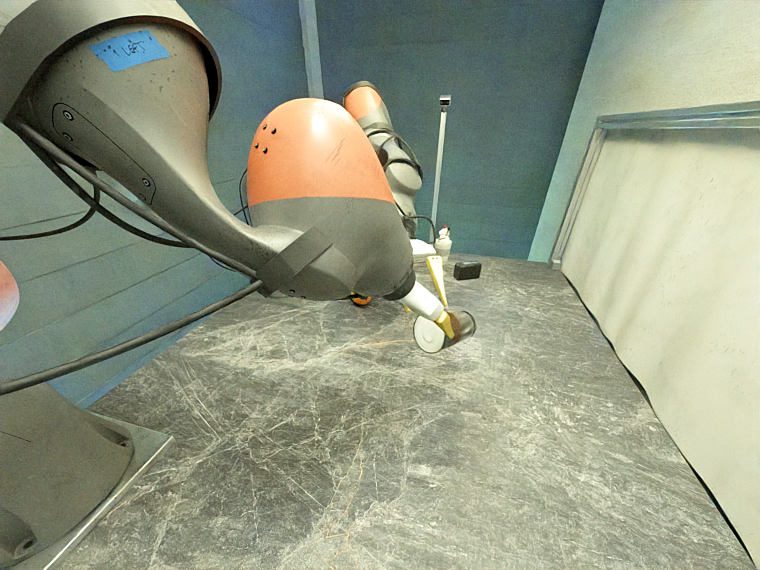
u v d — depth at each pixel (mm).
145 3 160
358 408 655
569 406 662
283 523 464
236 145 1826
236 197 1881
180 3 1367
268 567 417
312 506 485
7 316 396
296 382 721
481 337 880
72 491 443
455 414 642
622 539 448
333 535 450
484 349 832
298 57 2336
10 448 385
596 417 637
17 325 982
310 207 210
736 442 477
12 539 409
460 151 2576
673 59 798
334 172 211
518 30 2089
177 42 179
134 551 432
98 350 1222
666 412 616
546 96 2234
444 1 2108
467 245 3005
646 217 773
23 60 143
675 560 426
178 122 183
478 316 979
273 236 208
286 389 702
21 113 167
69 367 140
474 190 2713
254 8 1818
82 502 451
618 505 488
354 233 228
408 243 319
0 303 374
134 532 453
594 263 1018
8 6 138
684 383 581
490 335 889
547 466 544
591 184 1124
